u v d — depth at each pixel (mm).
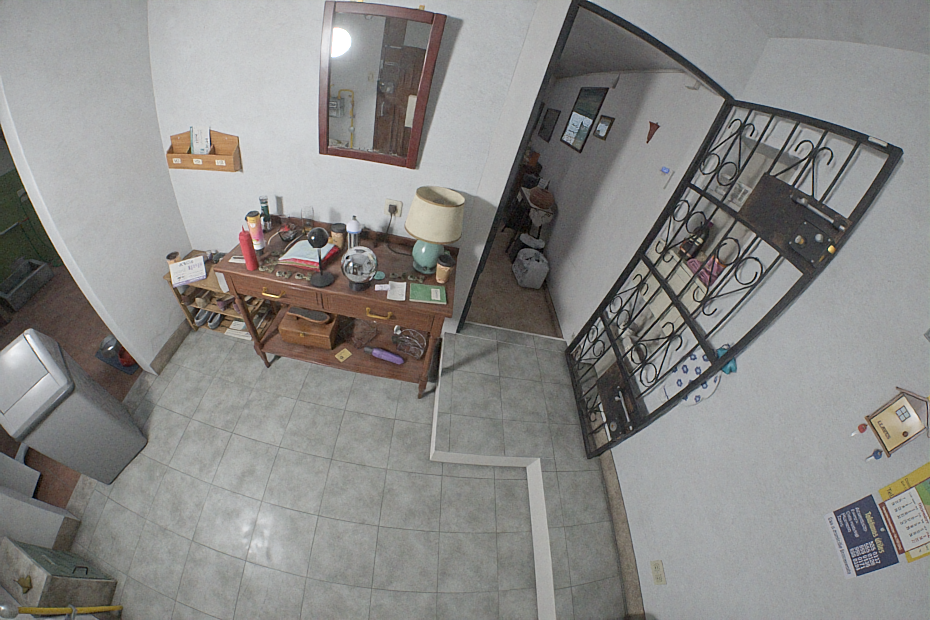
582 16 1088
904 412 222
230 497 929
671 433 1046
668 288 1139
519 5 673
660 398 1134
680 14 603
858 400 366
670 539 844
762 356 715
